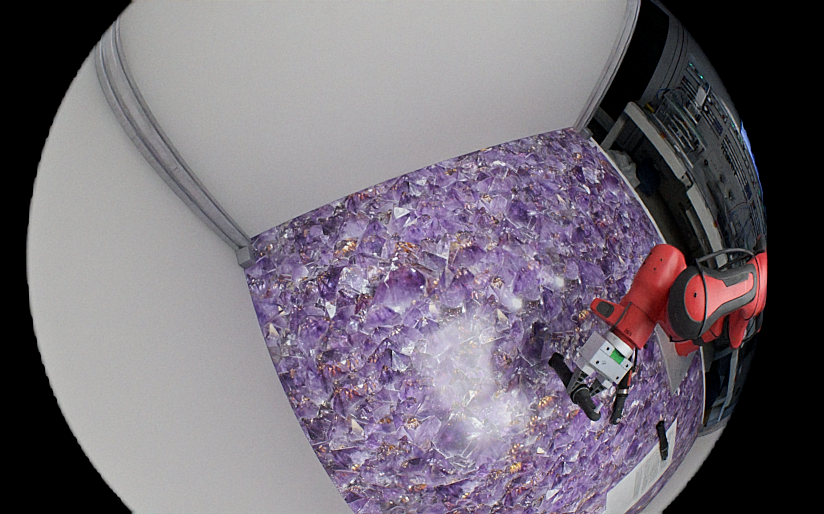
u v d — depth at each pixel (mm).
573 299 617
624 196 764
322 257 653
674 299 217
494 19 373
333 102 447
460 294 623
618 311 333
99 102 120
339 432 498
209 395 270
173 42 178
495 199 727
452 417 515
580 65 559
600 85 655
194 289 359
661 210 1561
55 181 58
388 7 304
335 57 362
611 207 739
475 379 547
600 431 470
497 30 403
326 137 516
